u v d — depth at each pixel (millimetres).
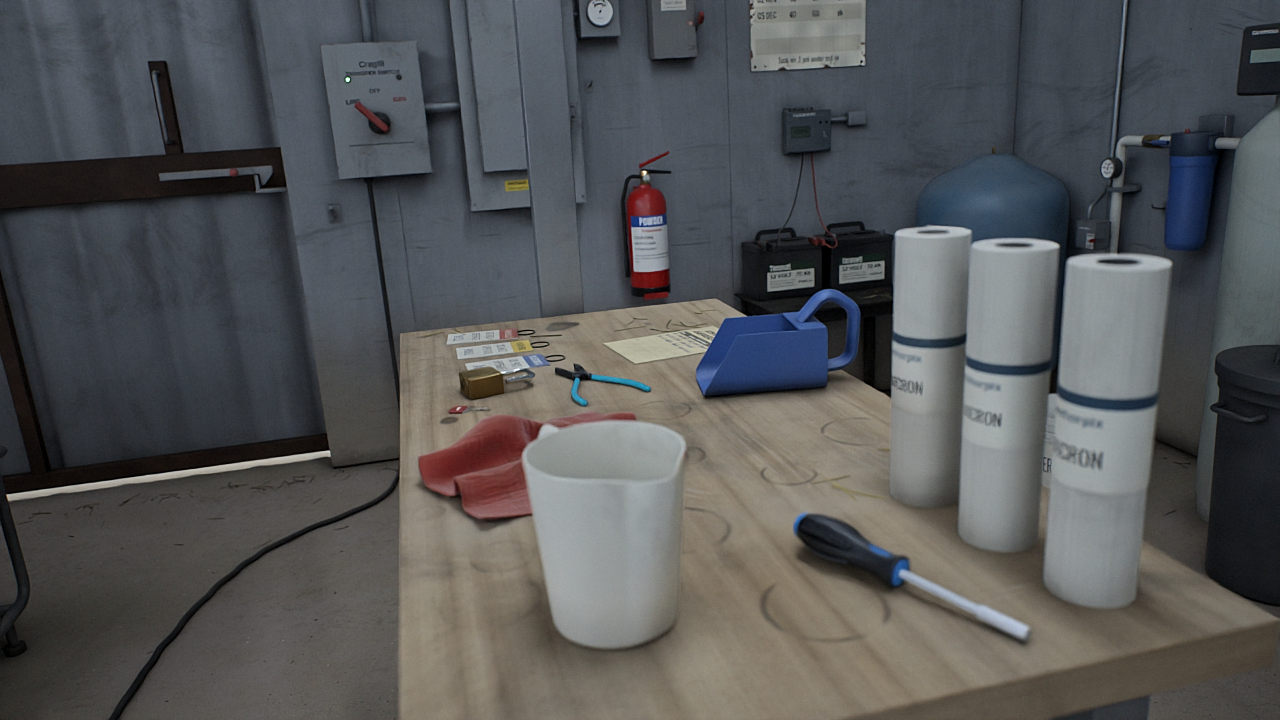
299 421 3425
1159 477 2856
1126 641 614
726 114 3344
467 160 3062
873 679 590
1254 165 2268
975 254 700
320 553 2689
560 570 628
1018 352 693
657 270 3257
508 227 3256
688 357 1358
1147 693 615
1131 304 592
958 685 579
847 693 578
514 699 592
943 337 782
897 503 839
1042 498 831
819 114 3379
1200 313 2884
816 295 1176
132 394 3256
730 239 3473
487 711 582
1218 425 2184
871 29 3396
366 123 2946
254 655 2190
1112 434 617
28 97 2946
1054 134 3430
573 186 1634
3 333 3069
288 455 3408
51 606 2478
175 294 3206
